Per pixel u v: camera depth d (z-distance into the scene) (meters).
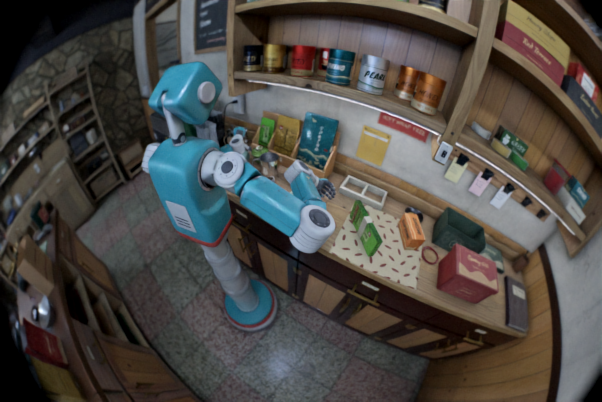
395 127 0.712
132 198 1.746
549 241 0.463
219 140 0.970
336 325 1.217
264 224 0.766
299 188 0.484
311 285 0.931
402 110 0.473
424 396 0.721
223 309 1.181
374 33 0.508
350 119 0.796
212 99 0.336
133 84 1.566
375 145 0.806
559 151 0.304
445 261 0.592
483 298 0.473
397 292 0.596
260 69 0.661
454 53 0.411
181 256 1.406
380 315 0.786
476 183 0.626
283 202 0.385
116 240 1.307
